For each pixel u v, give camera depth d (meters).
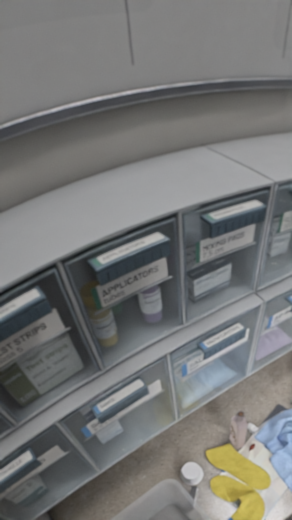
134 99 0.283
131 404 0.491
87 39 0.204
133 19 0.207
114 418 0.534
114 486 0.867
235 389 1.006
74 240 0.286
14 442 0.416
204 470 0.901
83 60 0.220
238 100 0.360
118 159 0.351
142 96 0.284
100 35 0.207
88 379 0.452
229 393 0.999
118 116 0.300
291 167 0.382
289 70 0.341
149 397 0.557
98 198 0.322
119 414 0.535
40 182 0.315
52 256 0.275
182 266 0.394
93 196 0.324
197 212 0.336
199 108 0.345
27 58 0.192
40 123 0.249
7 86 0.203
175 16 0.221
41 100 0.232
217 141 0.407
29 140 0.266
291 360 1.064
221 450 0.913
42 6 0.161
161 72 0.271
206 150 0.392
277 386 1.020
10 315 0.268
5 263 0.271
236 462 0.907
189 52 0.264
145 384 0.484
